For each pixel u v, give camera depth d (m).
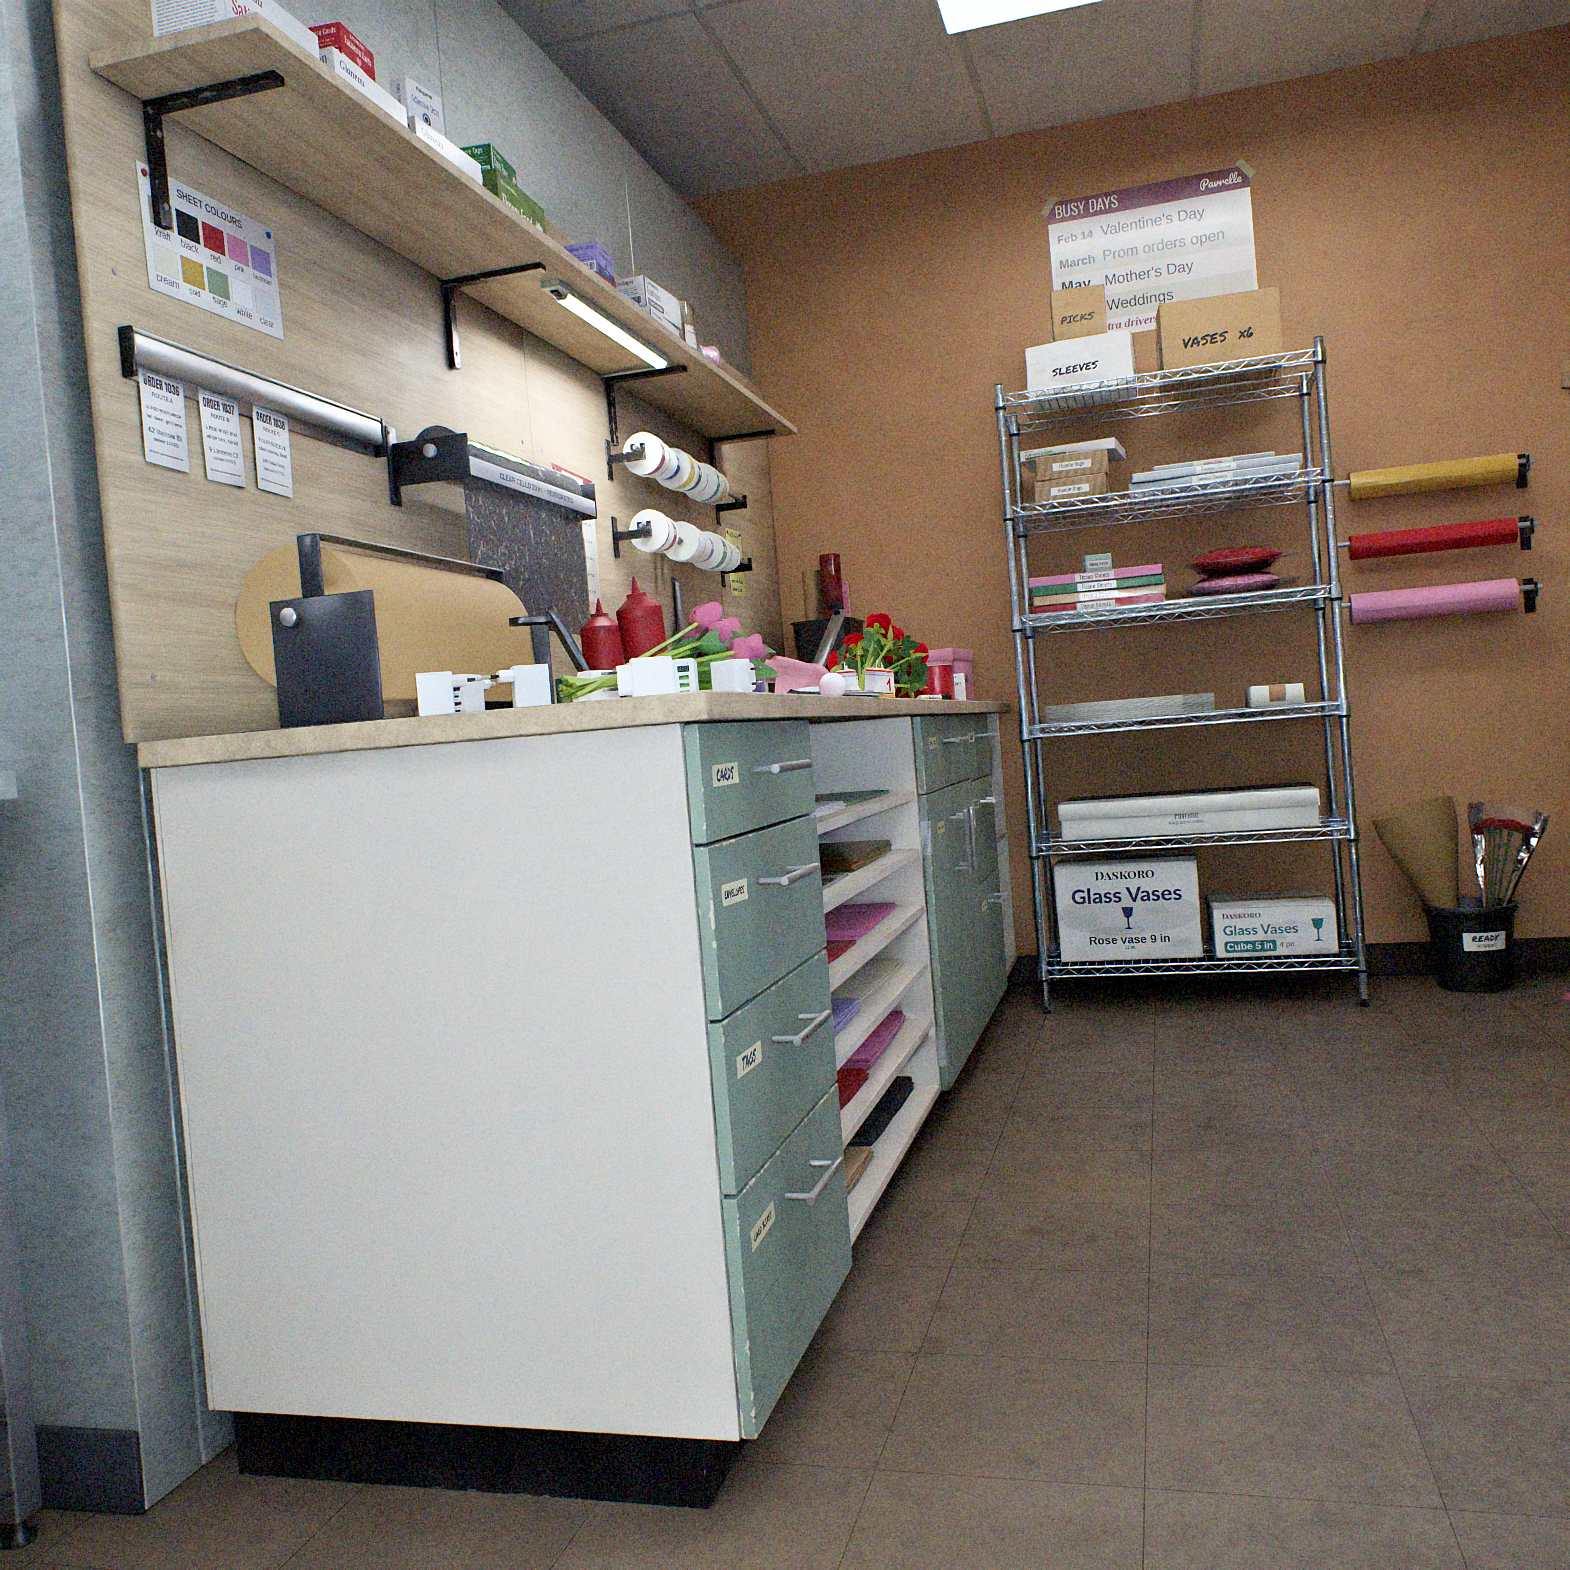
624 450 3.259
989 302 4.426
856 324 4.544
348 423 2.155
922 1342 1.953
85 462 1.694
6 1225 1.617
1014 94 4.106
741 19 3.555
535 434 2.863
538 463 2.867
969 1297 2.093
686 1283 1.546
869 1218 2.440
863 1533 1.501
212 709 1.829
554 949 1.570
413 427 2.386
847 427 4.568
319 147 1.953
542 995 1.577
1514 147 4.009
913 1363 1.891
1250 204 4.204
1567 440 4.007
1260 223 4.200
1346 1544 1.415
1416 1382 1.732
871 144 4.371
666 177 4.494
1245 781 4.287
